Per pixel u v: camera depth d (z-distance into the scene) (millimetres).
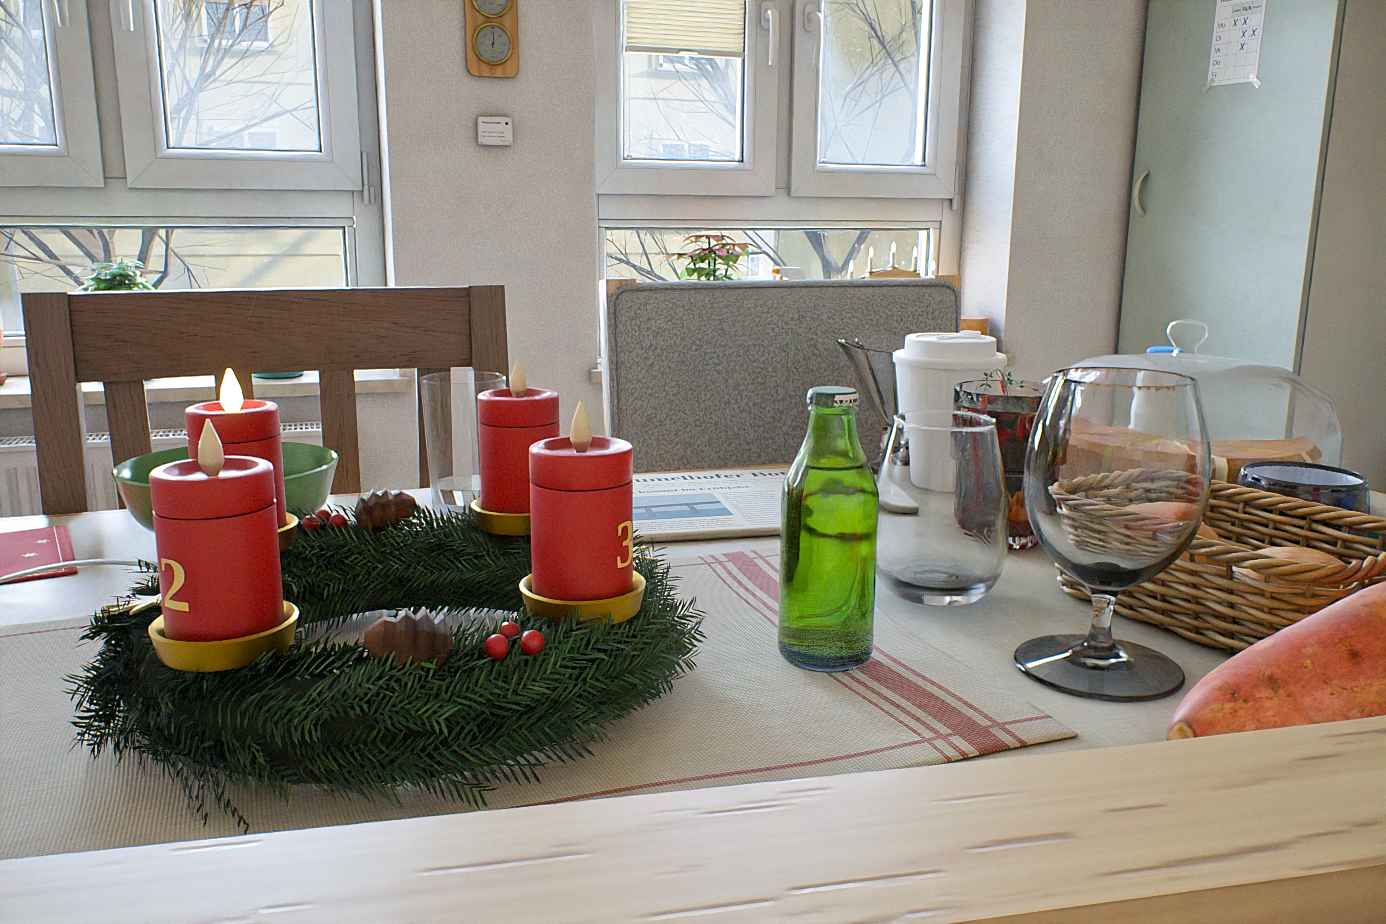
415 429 2483
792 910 66
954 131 2995
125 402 982
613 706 519
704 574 781
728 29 2745
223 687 469
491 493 657
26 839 447
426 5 2311
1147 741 541
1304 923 71
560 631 496
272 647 470
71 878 69
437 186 2392
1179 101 2768
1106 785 81
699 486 1007
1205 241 2717
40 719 552
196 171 2421
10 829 454
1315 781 81
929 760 516
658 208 2795
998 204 2919
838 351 1251
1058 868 70
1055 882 69
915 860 71
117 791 484
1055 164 2879
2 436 2219
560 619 508
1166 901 68
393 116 2334
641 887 68
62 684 593
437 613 673
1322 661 478
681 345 1204
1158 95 2833
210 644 453
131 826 457
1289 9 2448
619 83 2681
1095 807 78
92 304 948
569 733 480
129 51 2334
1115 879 69
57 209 2369
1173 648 658
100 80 2346
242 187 2457
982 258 3003
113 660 520
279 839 73
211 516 448
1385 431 2631
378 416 2451
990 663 634
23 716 555
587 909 66
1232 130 2618
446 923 65
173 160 2402
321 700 464
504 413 643
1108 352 3055
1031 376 2989
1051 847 73
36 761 510
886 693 589
